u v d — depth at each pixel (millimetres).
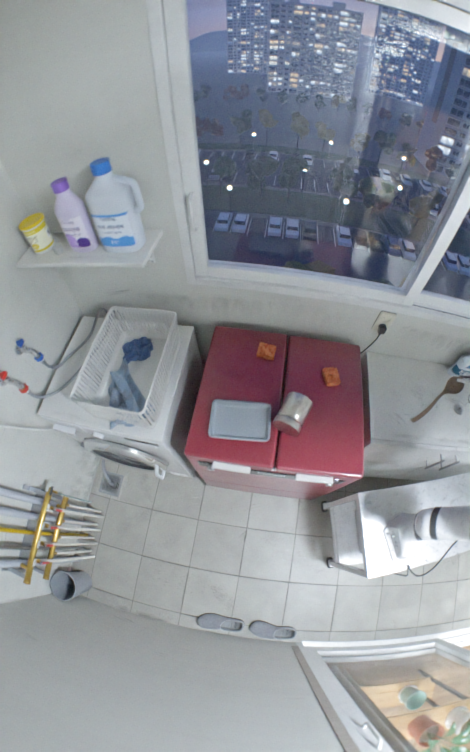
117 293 1311
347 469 995
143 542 1615
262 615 1402
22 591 1032
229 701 657
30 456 1175
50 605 1098
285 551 1592
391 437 1169
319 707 625
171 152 707
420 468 1434
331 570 1522
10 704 325
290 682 826
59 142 670
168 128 641
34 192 836
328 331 1318
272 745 419
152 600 1440
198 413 1109
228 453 1033
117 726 409
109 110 591
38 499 1147
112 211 756
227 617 1391
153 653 943
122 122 626
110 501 1735
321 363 1212
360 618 1356
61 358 1357
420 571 1465
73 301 1379
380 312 1142
